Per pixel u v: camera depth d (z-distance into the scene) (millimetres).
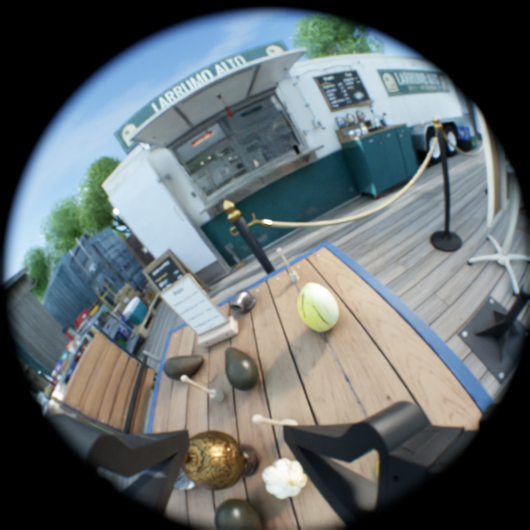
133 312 2465
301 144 1939
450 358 161
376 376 216
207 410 301
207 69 1220
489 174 335
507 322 333
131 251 5450
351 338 289
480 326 518
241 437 230
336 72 1361
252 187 2043
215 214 2128
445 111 1578
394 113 1716
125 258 4939
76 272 2945
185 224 2041
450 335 628
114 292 3374
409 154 1699
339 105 1654
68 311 3329
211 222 2253
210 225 2271
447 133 1637
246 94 1344
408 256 1178
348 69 1339
